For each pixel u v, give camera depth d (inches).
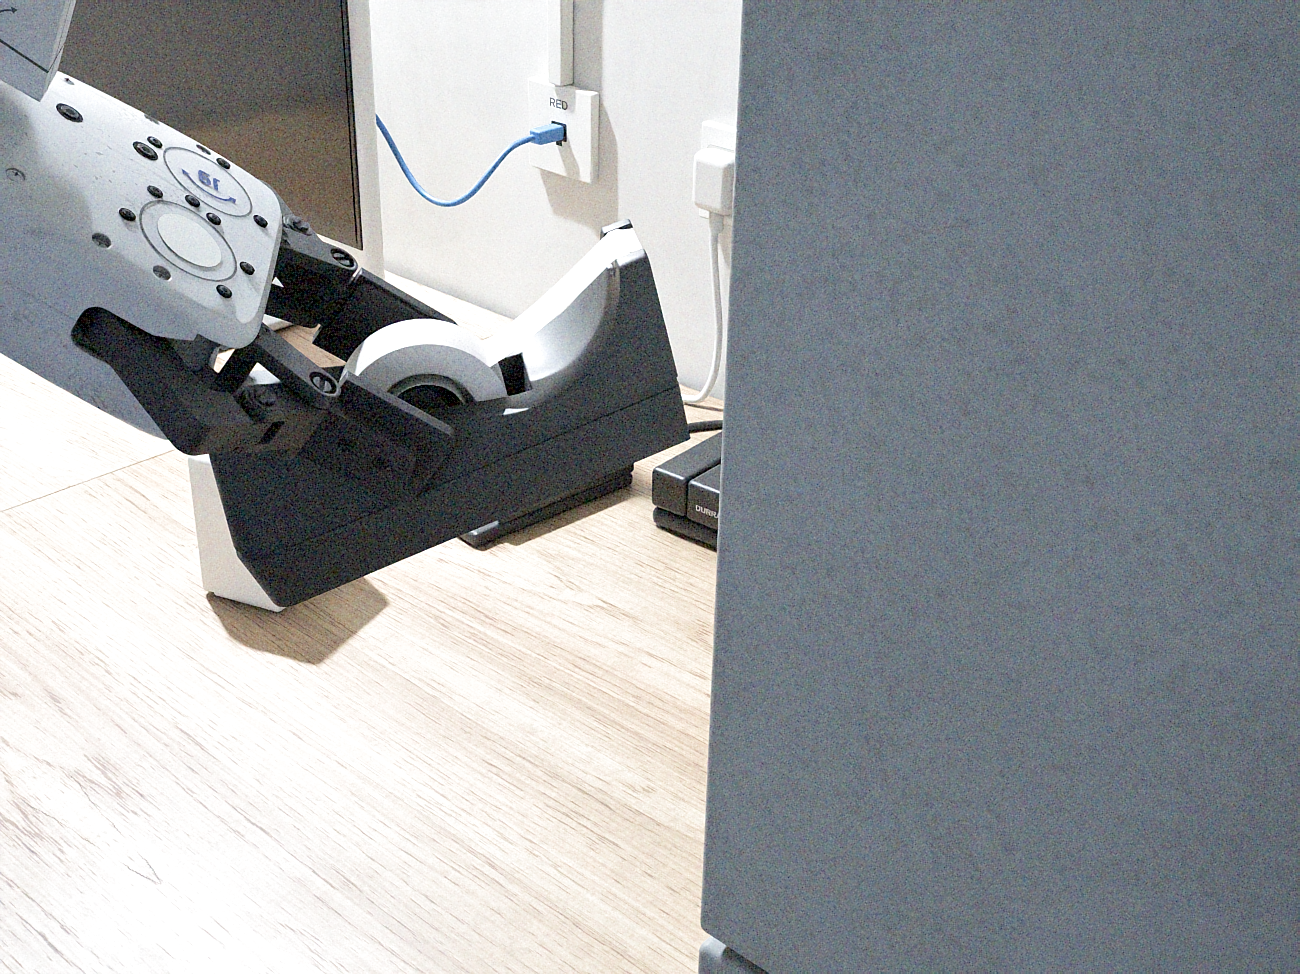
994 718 13.10
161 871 29.62
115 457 44.35
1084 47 10.69
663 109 46.90
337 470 20.00
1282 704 11.28
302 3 44.23
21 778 31.92
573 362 20.79
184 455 44.54
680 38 45.60
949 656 13.21
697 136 46.36
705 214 46.64
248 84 47.20
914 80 11.66
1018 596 12.53
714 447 41.89
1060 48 10.81
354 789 31.83
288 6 44.70
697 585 38.97
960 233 11.81
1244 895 12.01
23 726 33.43
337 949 27.96
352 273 21.58
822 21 12.03
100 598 37.90
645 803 31.63
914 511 12.96
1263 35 9.87
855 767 14.37
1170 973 12.72
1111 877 12.81
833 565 13.76
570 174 49.89
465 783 32.07
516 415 20.40
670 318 49.48
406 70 54.11
